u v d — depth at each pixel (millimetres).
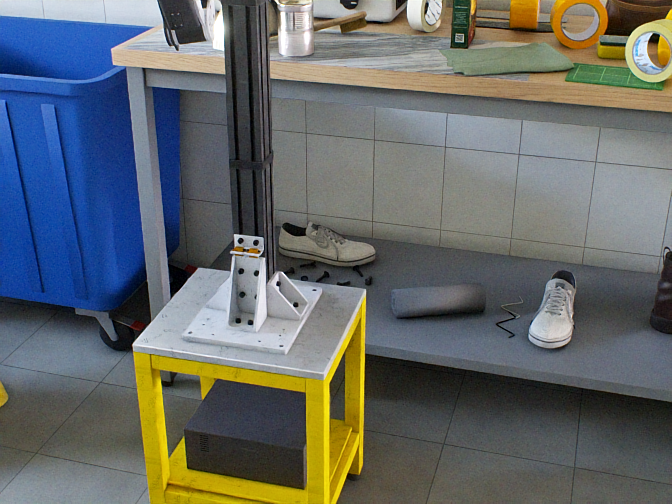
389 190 2678
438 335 2229
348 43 2056
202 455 1873
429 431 2255
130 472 2119
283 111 2665
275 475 1846
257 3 1527
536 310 2335
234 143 1648
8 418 2299
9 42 2754
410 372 2481
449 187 2622
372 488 2073
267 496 1828
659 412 2325
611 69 1865
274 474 1845
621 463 2150
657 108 1749
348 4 2185
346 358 1954
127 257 2487
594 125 1824
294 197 2775
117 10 2675
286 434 1839
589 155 2472
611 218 2529
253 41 1557
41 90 2164
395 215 2707
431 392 2400
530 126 2483
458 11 1983
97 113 2208
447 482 2091
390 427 2269
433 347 2181
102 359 2535
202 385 2086
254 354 1688
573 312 2229
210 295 1882
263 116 1632
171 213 2715
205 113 2738
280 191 2779
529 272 2517
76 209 2328
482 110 1874
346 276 2495
